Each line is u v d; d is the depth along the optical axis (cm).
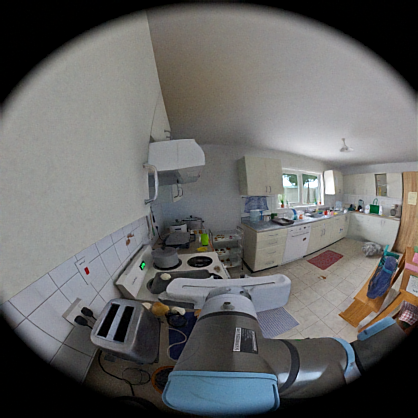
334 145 128.6
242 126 127.8
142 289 54.2
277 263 182.3
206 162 200.3
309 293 103.4
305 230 182.8
